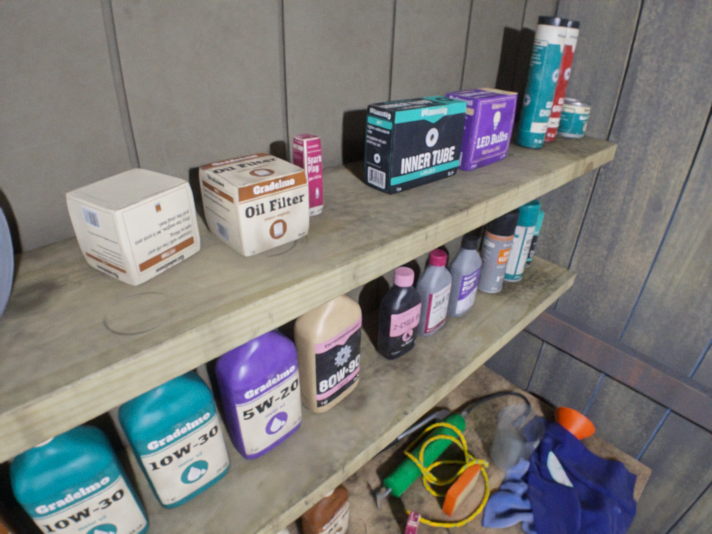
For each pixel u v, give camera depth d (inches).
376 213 20.44
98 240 14.03
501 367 57.28
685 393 38.70
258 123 21.45
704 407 37.65
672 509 44.71
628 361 42.22
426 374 29.74
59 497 15.00
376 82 25.86
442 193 23.07
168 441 18.33
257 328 14.46
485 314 35.99
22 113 14.17
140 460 18.19
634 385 42.51
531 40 36.27
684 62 31.34
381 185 22.61
